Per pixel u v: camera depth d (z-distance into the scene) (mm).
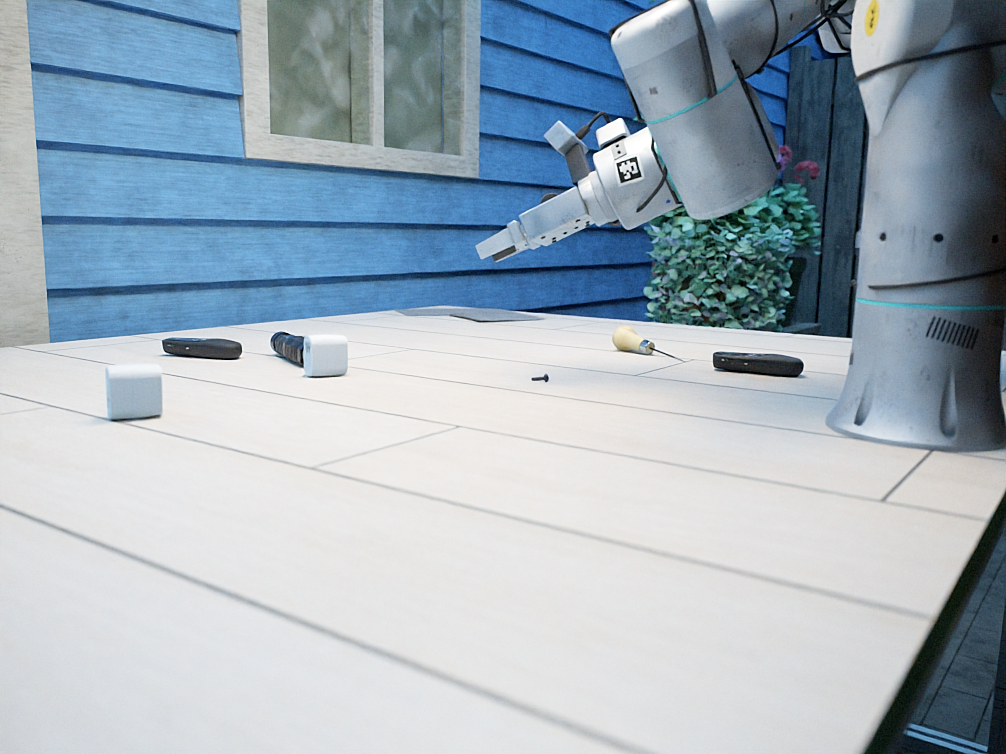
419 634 401
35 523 539
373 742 317
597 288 2815
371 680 360
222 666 369
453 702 344
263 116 1708
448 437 777
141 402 821
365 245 1980
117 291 1527
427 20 2161
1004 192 743
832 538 536
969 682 2171
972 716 2018
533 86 2414
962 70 723
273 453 713
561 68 2529
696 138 881
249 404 905
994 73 748
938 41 726
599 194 1030
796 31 993
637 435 797
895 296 774
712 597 447
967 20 717
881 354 789
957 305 753
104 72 1450
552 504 593
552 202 1042
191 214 1611
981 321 757
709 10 868
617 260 2890
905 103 750
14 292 1372
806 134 3909
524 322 1737
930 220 749
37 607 423
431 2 2165
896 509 595
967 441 757
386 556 495
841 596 451
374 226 2004
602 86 2712
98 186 1471
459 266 2243
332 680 359
